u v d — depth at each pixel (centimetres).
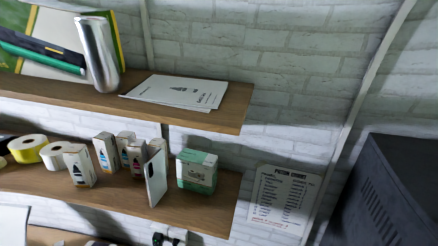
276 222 87.0
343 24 51.1
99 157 73.4
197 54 62.3
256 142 71.8
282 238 91.5
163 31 61.5
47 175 75.2
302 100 61.5
